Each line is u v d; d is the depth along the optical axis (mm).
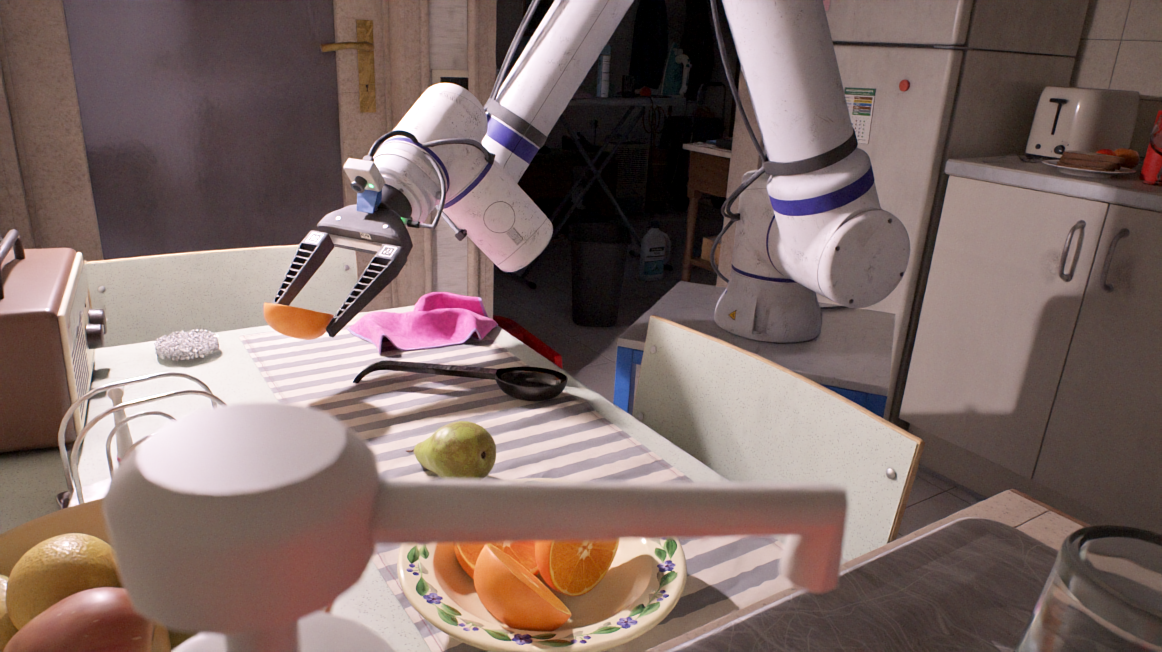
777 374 846
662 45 5554
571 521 92
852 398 1271
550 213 4790
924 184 2056
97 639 339
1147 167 1792
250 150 1822
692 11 5605
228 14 1708
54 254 857
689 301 1621
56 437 725
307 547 80
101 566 410
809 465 810
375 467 91
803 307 1413
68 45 1561
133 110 1672
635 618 494
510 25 5022
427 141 975
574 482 97
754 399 874
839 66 2222
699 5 5589
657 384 984
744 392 886
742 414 890
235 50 1739
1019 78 2118
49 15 1528
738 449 897
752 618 333
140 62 1650
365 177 897
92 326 858
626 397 1431
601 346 3159
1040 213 1860
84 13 1571
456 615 490
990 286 1993
